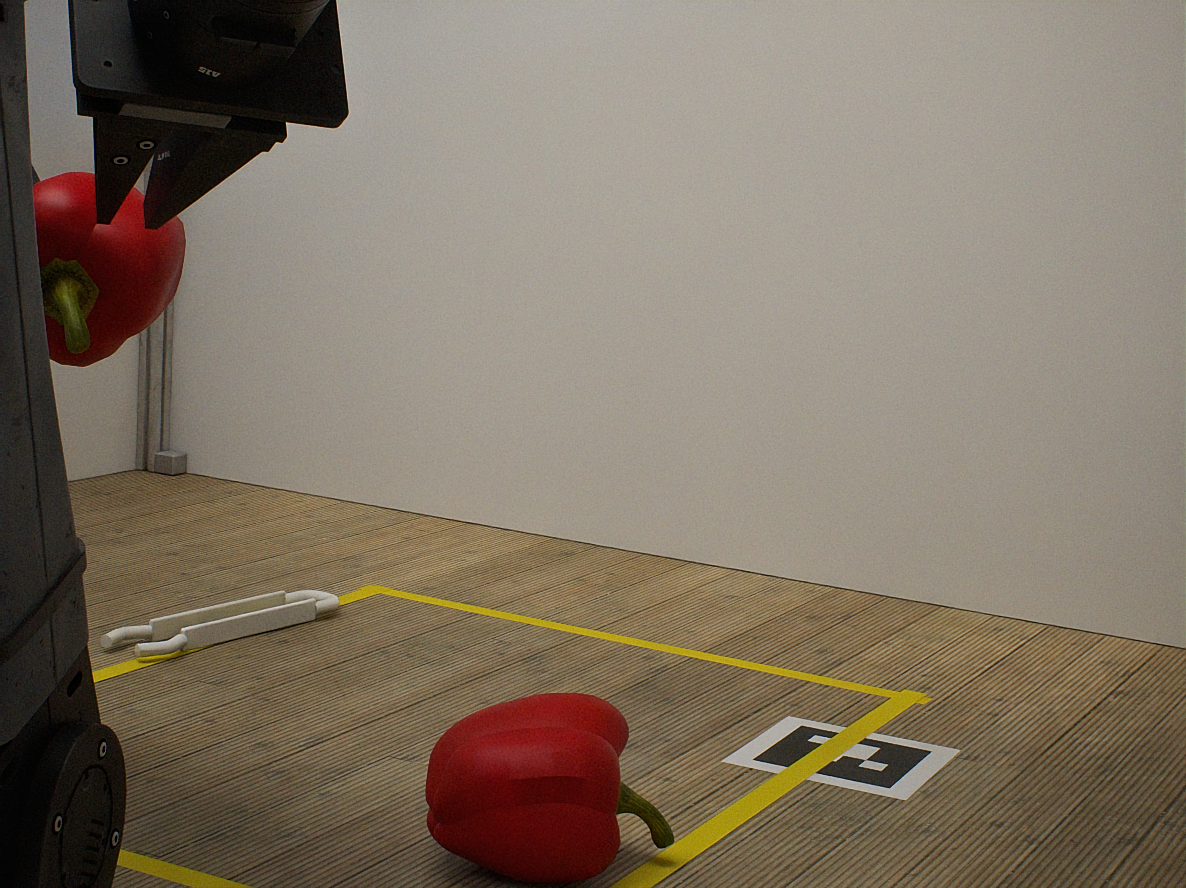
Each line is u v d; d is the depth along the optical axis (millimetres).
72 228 835
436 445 1603
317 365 1649
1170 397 1332
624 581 1434
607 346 1522
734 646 1278
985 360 1387
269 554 1446
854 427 1437
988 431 1392
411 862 882
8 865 455
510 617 1312
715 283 1475
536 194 1537
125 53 724
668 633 1299
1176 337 1326
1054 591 1382
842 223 1425
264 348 1672
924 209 1396
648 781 1009
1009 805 1009
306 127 1628
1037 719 1161
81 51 716
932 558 1421
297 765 999
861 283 1423
